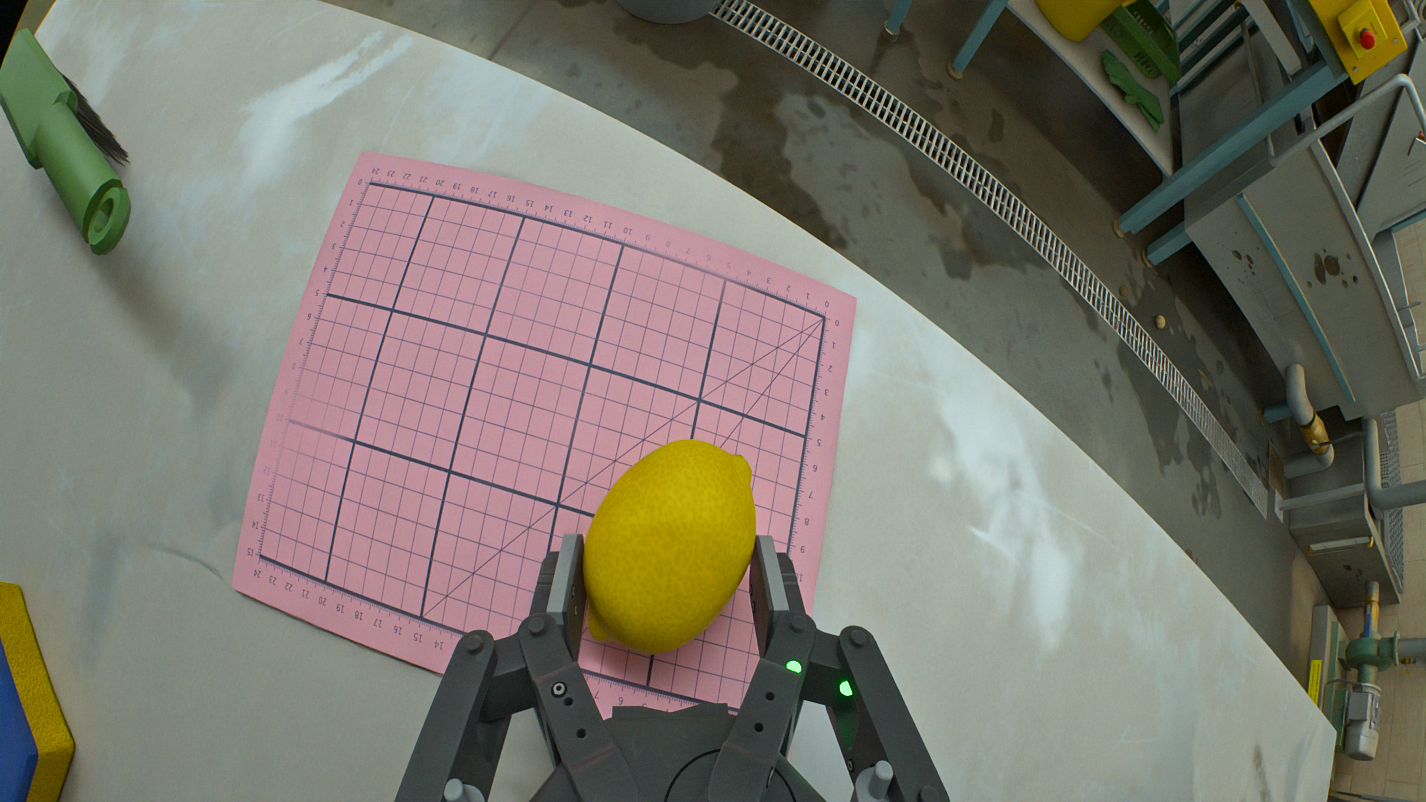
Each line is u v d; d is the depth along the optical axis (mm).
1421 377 1099
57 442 110
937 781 125
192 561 145
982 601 255
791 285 236
